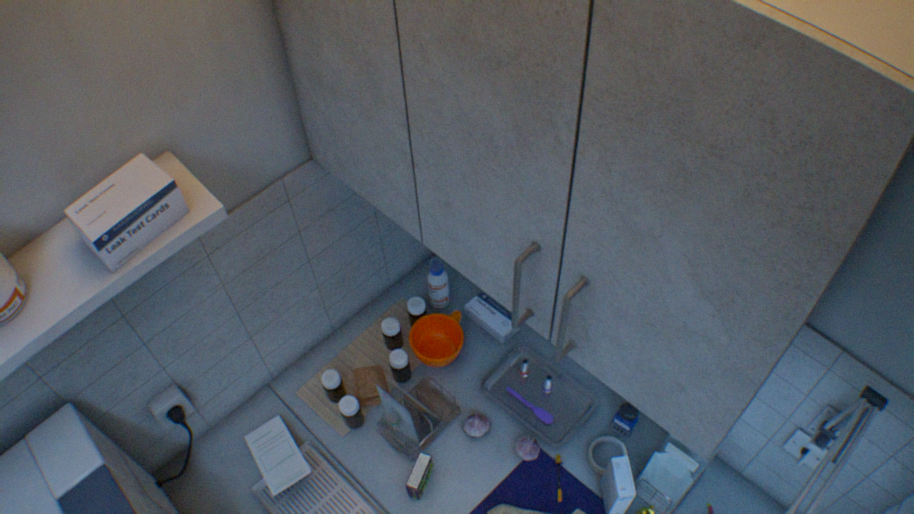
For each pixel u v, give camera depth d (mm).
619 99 618
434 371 1617
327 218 1437
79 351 1097
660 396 871
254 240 1303
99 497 981
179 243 924
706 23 496
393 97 930
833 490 1181
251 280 1359
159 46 924
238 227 1250
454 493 1414
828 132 468
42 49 782
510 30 672
